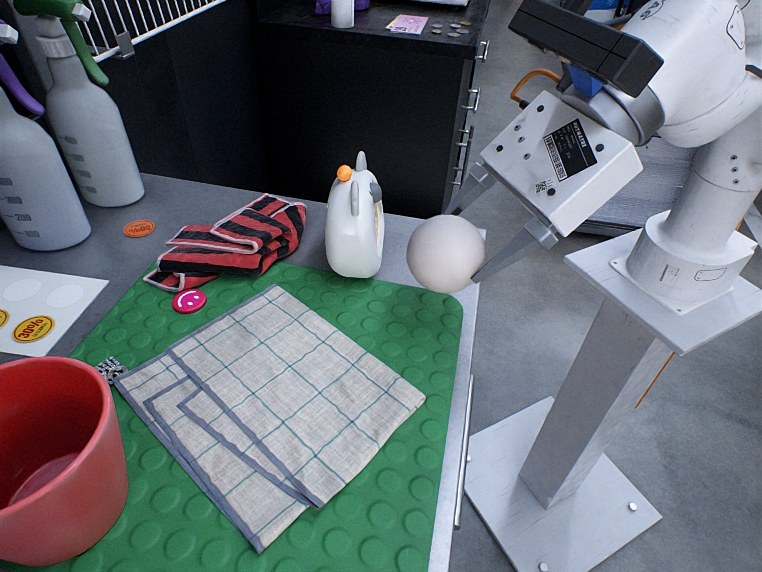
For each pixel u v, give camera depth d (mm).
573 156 375
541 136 403
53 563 300
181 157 906
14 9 500
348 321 473
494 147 432
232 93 1048
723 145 575
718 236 634
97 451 268
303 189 1331
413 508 342
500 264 396
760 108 540
